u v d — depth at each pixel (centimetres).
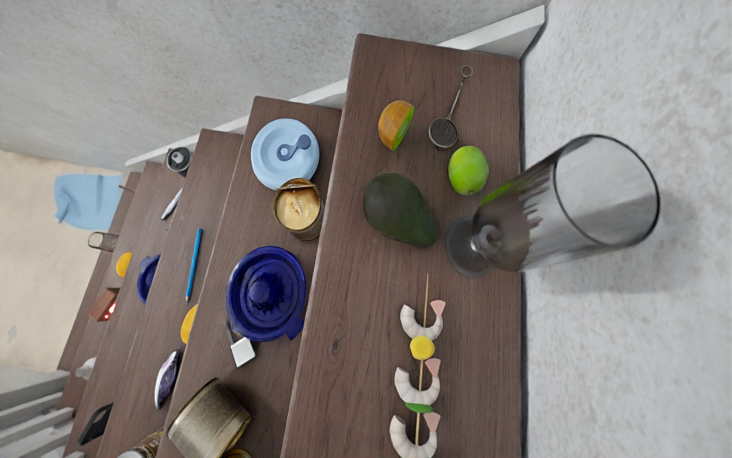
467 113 37.1
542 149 33.0
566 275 26.4
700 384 15.2
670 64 19.2
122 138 105.5
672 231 17.7
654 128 19.7
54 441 75.9
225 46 52.6
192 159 74.7
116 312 82.1
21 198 147.3
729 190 15.1
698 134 16.9
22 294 135.3
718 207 15.5
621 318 20.3
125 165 127.2
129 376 61.5
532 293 31.2
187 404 37.2
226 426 37.5
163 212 89.8
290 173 48.8
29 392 95.3
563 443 24.0
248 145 55.7
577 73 28.6
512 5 36.8
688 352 16.0
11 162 152.3
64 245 141.5
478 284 31.5
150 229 88.3
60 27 55.7
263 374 45.5
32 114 99.4
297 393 28.6
